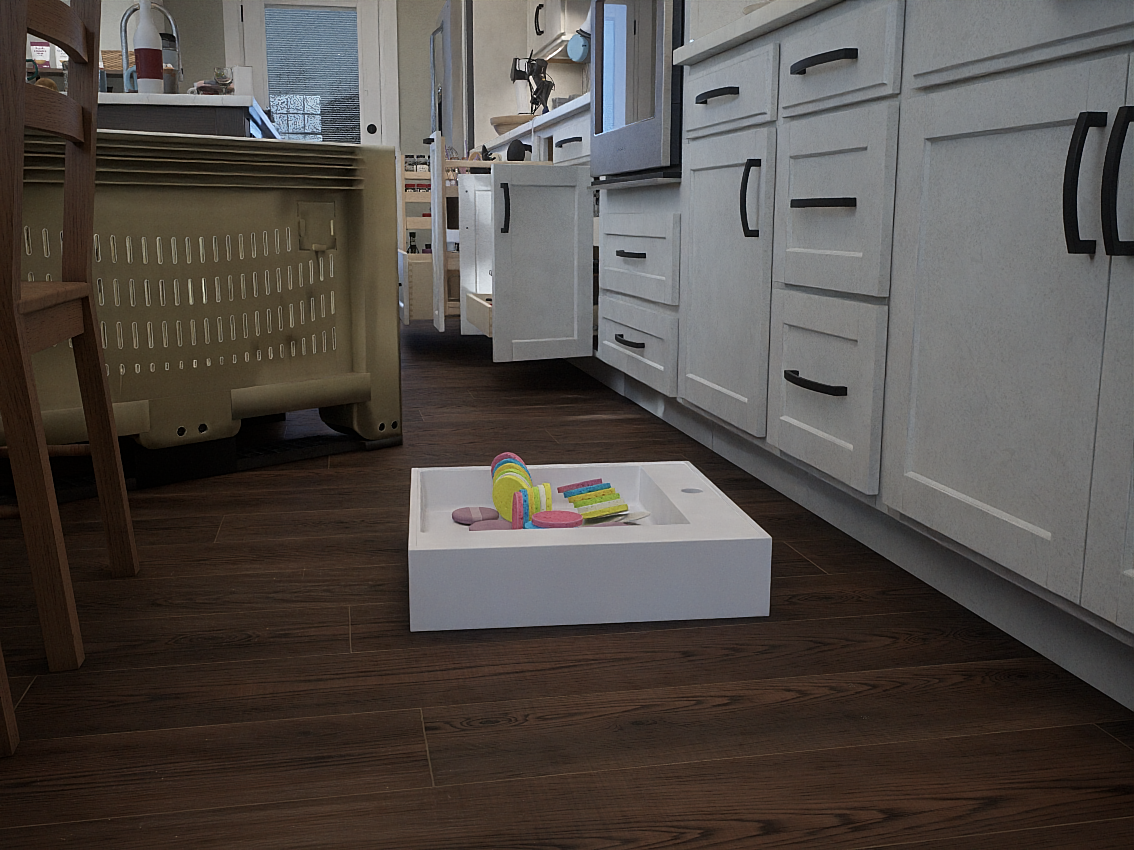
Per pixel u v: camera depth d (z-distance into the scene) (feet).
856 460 5.647
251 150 7.791
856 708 4.201
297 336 8.243
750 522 5.344
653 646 4.804
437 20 22.638
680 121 8.509
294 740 3.937
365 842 3.296
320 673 4.515
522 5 20.391
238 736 3.967
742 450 8.170
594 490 6.121
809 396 6.259
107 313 7.156
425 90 24.480
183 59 23.414
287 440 8.772
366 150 8.408
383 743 3.916
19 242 4.298
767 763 3.777
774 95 6.632
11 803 3.512
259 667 4.574
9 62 4.103
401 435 9.015
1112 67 3.699
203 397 7.695
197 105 11.261
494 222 10.692
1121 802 3.529
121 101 11.102
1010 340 4.365
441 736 3.970
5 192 4.179
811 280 6.108
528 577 4.988
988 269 4.495
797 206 6.069
